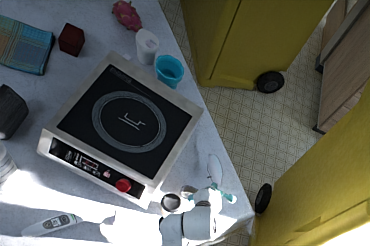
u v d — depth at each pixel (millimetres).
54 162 991
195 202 903
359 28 2148
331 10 2661
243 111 2234
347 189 1132
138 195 1018
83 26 1121
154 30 1243
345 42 2295
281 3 1673
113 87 1016
